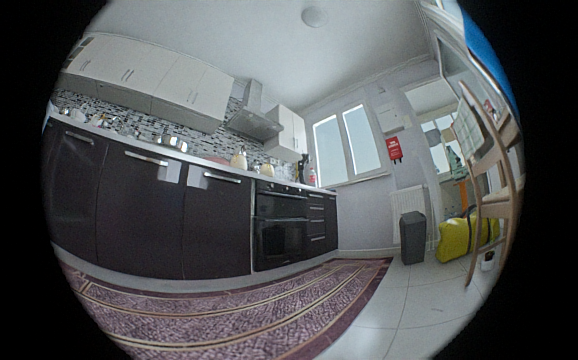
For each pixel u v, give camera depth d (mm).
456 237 518
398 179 1519
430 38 801
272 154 2258
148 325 176
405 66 1499
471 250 354
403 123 1557
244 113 1579
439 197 1085
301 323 444
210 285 764
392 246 1353
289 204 1369
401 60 1471
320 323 427
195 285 695
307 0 939
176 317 328
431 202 1085
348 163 2122
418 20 680
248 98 1983
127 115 957
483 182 1094
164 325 233
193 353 149
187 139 1462
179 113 1257
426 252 921
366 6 848
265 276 1080
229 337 306
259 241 1053
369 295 592
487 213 175
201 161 917
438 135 1919
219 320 417
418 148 1371
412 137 1447
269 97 2565
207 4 854
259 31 1374
